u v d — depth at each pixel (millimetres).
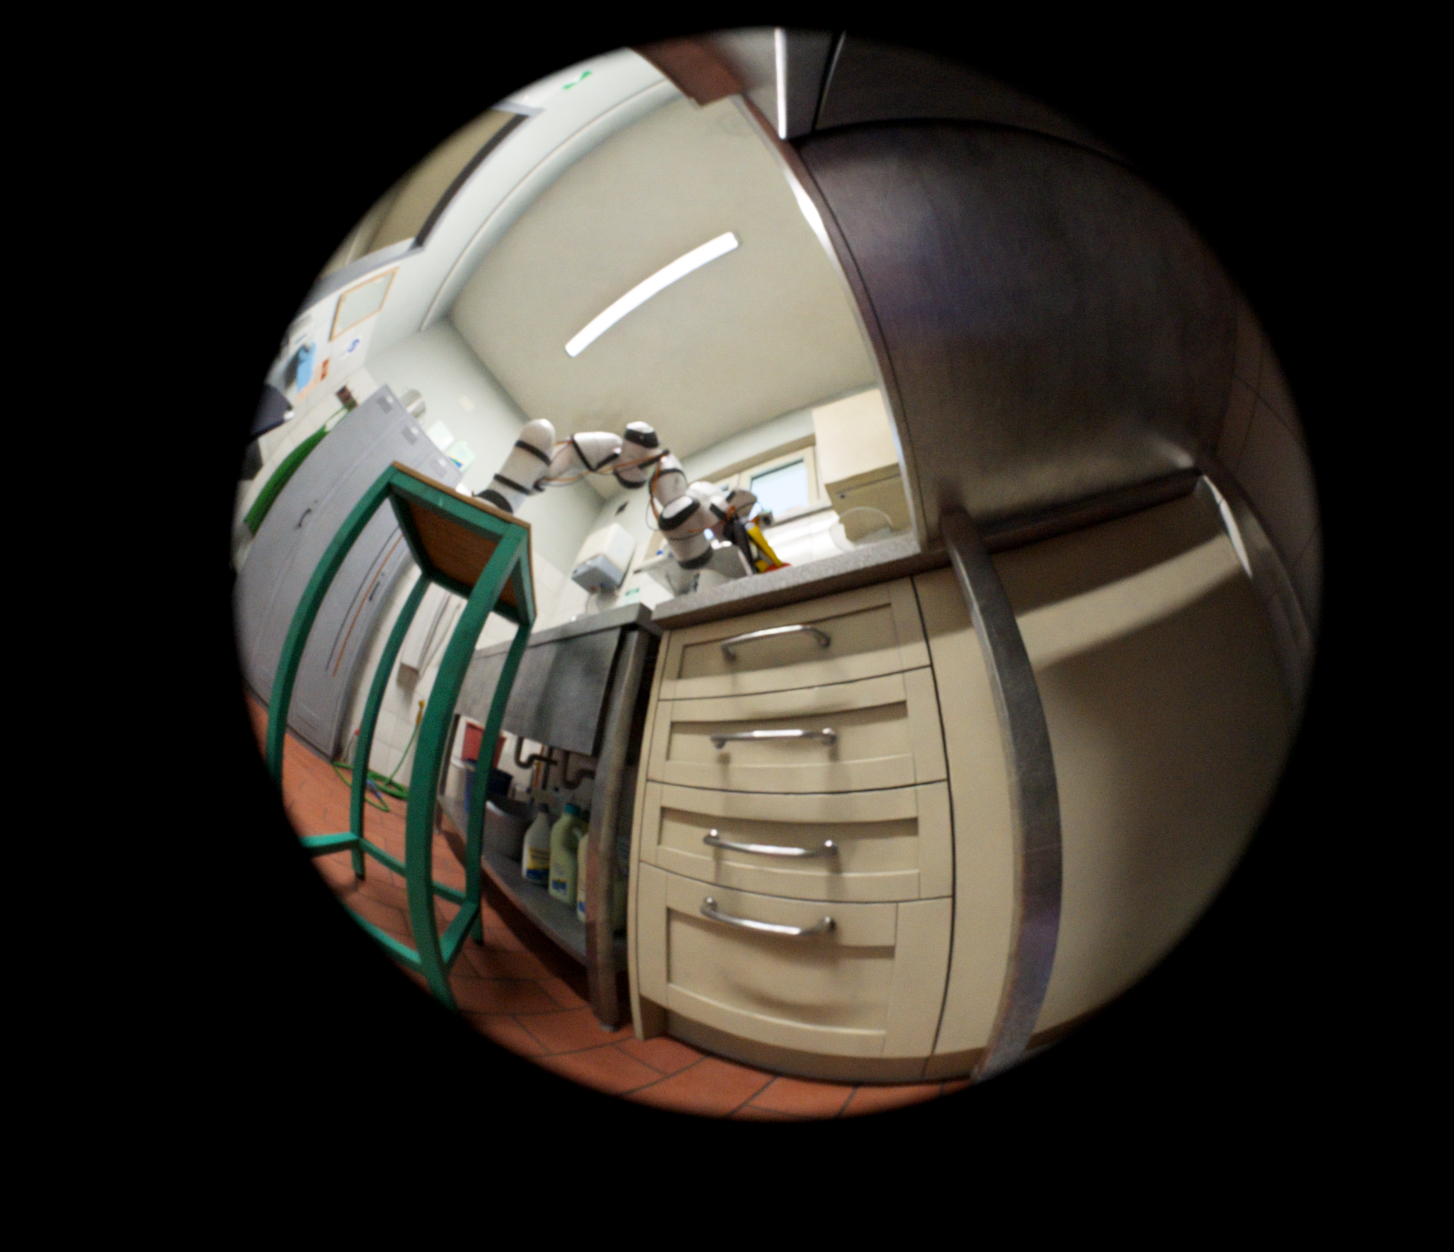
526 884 368
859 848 276
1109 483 273
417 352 993
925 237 131
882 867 252
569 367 1899
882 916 207
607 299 1527
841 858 276
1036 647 310
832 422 1306
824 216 122
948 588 413
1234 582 138
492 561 385
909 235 133
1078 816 176
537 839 475
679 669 539
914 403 247
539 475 719
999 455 277
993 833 218
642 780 430
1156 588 241
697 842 346
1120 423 206
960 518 334
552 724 518
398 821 362
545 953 244
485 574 370
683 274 1466
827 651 450
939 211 111
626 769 1103
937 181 89
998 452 274
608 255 1260
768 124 60
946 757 310
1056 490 299
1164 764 136
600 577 1764
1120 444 226
